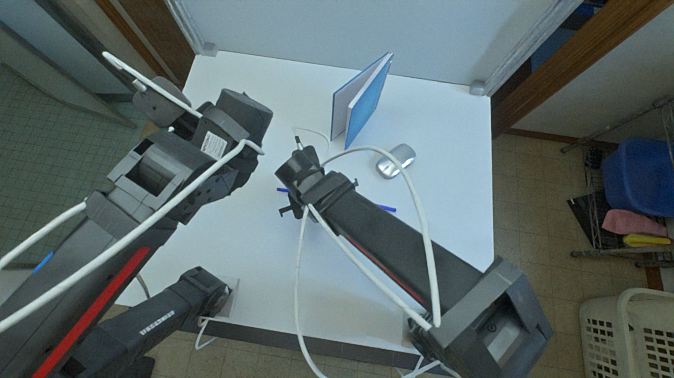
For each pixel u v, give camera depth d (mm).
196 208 289
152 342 378
